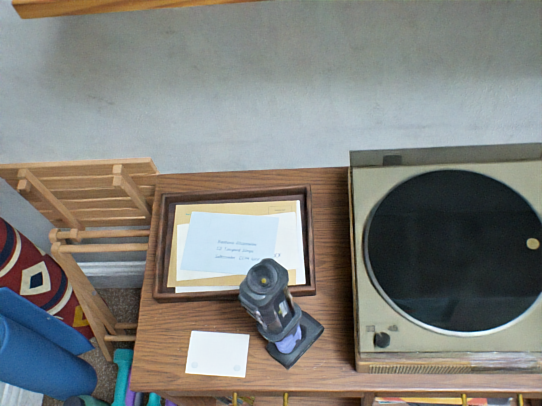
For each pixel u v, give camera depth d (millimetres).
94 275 1735
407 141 1084
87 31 845
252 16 810
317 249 1040
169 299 1007
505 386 899
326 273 1017
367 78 924
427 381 916
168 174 1151
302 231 1054
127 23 828
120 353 1429
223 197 1095
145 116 1032
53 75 936
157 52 881
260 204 1083
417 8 790
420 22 813
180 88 958
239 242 1048
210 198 1098
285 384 940
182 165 1183
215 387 952
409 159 1142
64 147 1132
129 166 1166
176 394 1073
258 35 844
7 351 1269
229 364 964
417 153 1121
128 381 1503
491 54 868
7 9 810
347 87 946
